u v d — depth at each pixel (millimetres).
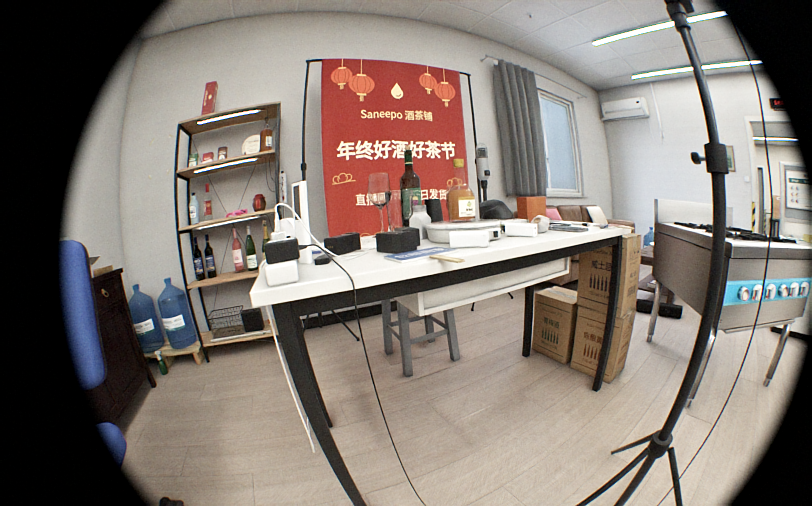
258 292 374
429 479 742
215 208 1569
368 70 1699
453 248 632
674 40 1458
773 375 502
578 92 3334
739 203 1943
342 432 977
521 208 989
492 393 1224
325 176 1703
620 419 847
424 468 796
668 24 1224
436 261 520
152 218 1259
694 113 2218
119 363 643
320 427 475
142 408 713
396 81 1818
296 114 1762
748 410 495
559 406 1044
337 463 501
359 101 1721
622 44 1973
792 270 410
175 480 438
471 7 1824
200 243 1536
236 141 1561
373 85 1744
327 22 1656
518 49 2665
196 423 796
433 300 659
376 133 1830
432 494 673
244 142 1491
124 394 598
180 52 1032
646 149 3179
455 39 2279
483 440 922
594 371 1185
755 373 649
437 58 2232
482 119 2572
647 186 3338
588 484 591
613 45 2063
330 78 1581
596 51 2327
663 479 469
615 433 781
